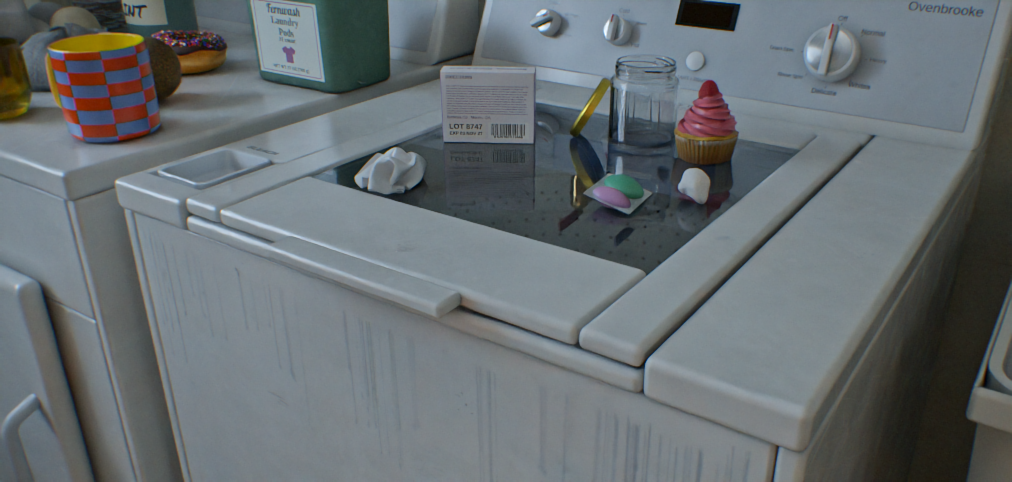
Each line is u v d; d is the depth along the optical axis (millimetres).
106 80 892
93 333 938
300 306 734
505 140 925
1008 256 1134
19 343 984
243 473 902
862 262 664
